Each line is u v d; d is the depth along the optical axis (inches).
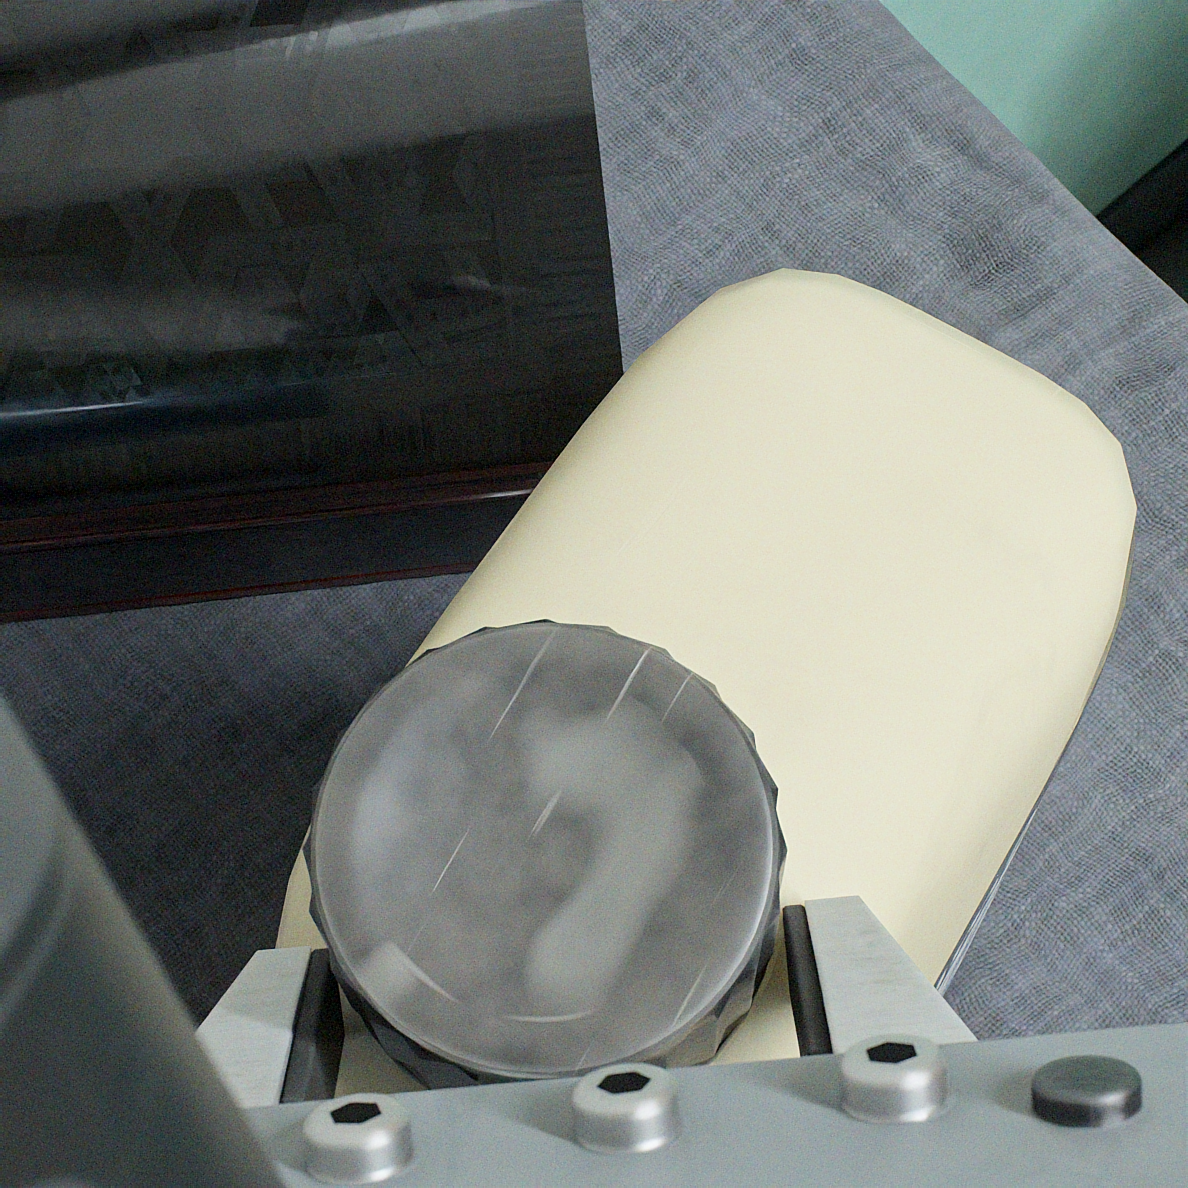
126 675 19.53
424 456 17.75
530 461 17.84
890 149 20.36
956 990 18.82
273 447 17.62
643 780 10.02
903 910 11.54
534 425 17.67
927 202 20.25
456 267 17.33
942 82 20.54
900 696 11.74
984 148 20.36
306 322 17.35
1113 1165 6.58
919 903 11.70
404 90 17.40
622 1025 9.77
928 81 20.51
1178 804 19.12
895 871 11.44
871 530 12.26
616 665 10.12
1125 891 18.97
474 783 10.03
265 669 19.52
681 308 20.16
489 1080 9.79
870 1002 9.97
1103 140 51.97
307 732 19.38
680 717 10.06
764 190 20.36
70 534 18.17
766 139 20.45
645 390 12.79
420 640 19.54
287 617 19.61
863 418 12.74
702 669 11.48
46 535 18.14
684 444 12.43
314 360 17.40
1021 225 20.17
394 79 17.42
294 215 17.31
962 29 42.09
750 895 9.88
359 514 18.37
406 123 17.36
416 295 17.35
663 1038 9.76
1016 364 13.41
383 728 10.07
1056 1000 18.79
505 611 11.67
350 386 17.46
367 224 17.31
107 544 18.40
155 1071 2.66
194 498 17.83
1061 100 48.27
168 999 2.85
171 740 19.40
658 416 12.61
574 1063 9.74
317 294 17.33
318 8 17.59
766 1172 6.70
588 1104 6.87
